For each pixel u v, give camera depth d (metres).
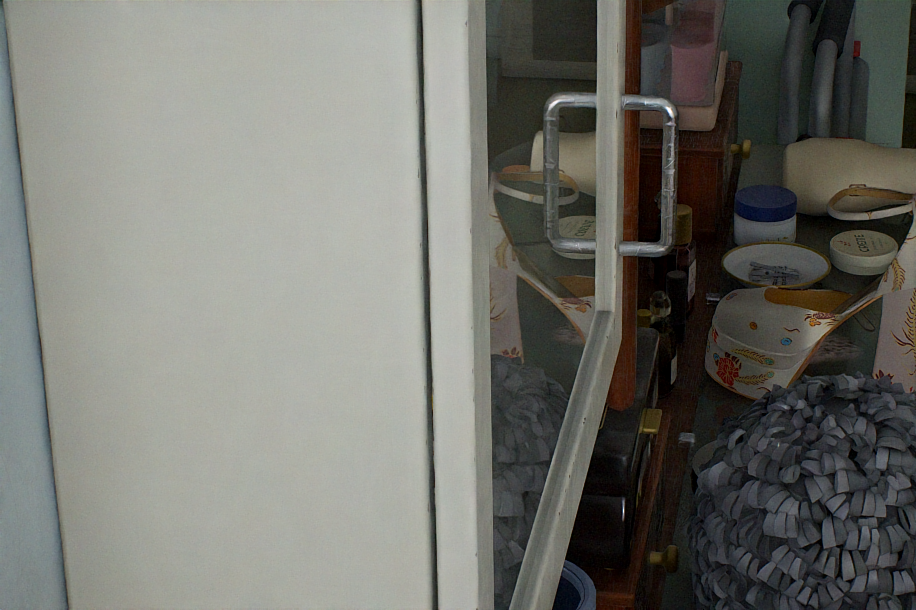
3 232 0.834
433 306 0.834
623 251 1.334
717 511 1.708
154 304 0.854
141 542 0.900
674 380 2.181
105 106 0.823
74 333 0.865
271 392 0.861
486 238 0.854
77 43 0.814
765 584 1.684
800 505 1.656
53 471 0.902
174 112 0.819
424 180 0.823
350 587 0.892
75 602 0.918
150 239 0.843
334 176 0.819
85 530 0.903
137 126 0.824
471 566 0.879
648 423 1.742
